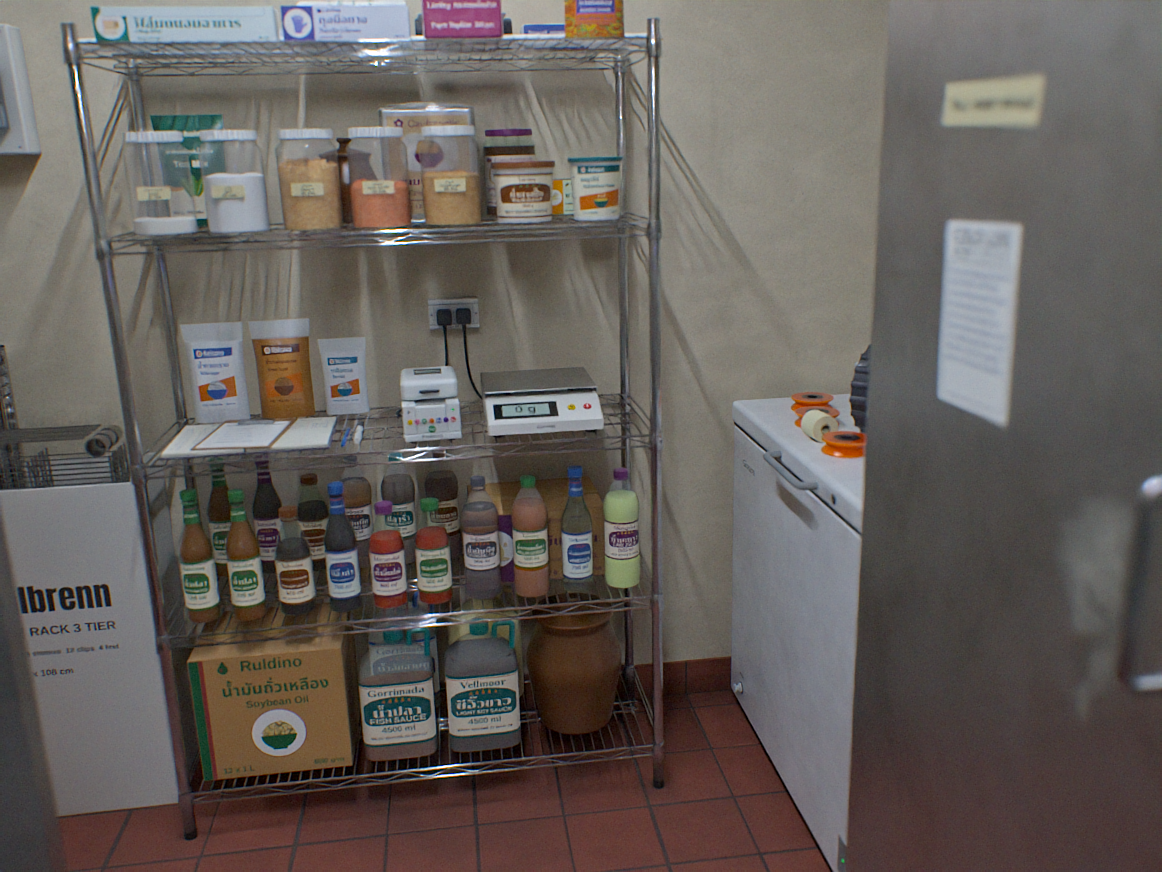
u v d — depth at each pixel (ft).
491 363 8.216
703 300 8.313
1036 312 3.339
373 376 8.116
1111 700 3.083
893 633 4.607
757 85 7.920
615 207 6.850
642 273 8.187
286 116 7.526
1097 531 3.081
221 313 7.834
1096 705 3.158
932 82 3.941
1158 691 2.816
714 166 8.039
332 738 7.520
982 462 3.736
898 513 4.473
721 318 8.373
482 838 7.357
